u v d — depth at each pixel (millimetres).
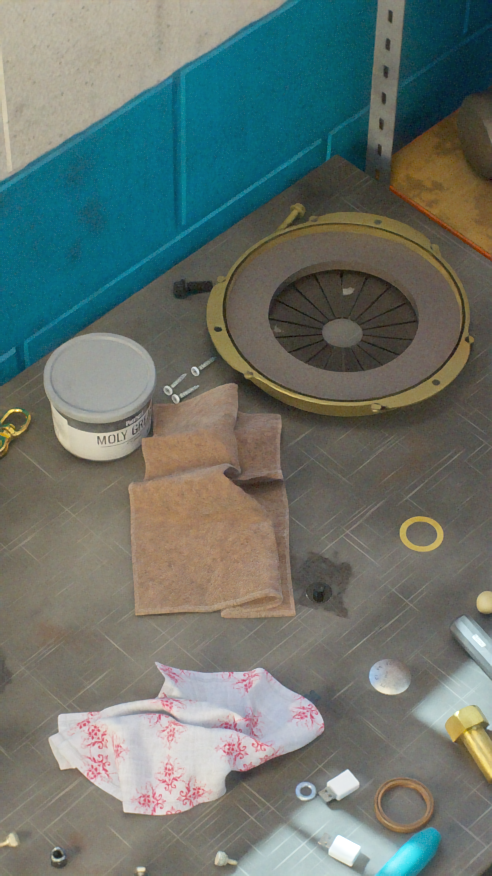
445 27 2541
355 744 1982
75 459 2184
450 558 2113
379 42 2382
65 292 2288
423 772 1965
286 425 2215
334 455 2191
